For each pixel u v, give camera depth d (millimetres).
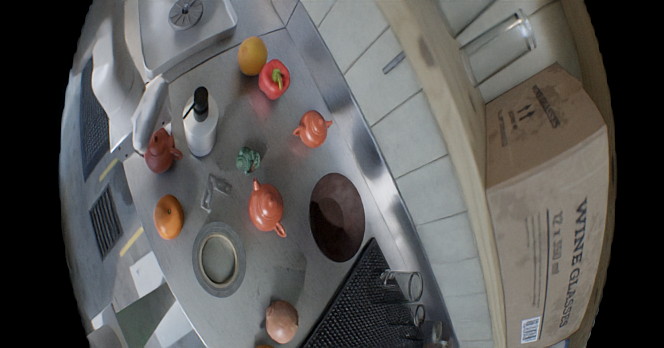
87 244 409
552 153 121
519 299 190
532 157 148
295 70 599
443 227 560
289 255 475
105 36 62
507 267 194
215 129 357
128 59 128
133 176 275
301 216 516
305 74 619
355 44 509
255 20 544
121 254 644
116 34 80
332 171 604
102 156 612
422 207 586
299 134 536
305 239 509
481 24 293
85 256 366
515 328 207
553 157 118
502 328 220
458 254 556
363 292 567
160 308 531
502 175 179
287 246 477
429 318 749
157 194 311
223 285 337
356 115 589
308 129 519
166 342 713
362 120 582
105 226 630
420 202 584
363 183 667
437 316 710
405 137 533
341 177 560
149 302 443
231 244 374
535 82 218
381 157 594
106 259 540
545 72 202
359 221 578
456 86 199
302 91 599
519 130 194
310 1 527
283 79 492
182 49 382
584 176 81
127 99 146
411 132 515
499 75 309
